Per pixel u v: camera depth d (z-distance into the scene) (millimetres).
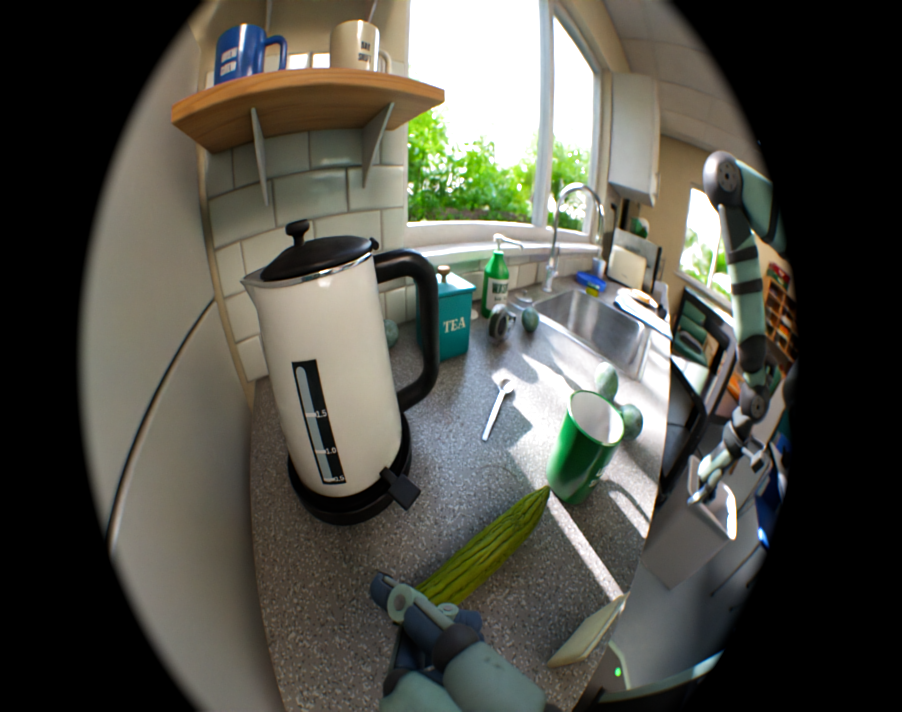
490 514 244
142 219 73
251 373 386
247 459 296
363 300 184
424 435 332
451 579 165
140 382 77
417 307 480
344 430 194
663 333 653
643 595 634
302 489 231
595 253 1324
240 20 114
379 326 214
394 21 278
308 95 178
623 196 1374
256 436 297
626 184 1038
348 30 175
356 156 374
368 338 196
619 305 843
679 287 2014
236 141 207
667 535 635
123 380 56
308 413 177
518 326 608
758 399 109
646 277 1138
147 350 90
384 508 243
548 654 127
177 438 120
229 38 85
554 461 256
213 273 281
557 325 623
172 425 115
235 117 146
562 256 1009
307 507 219
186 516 101
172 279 138
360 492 225
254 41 112
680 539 563
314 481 208
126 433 52
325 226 393
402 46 316
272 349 160
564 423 240
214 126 134
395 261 216
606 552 188
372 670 123
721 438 1192
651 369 471
